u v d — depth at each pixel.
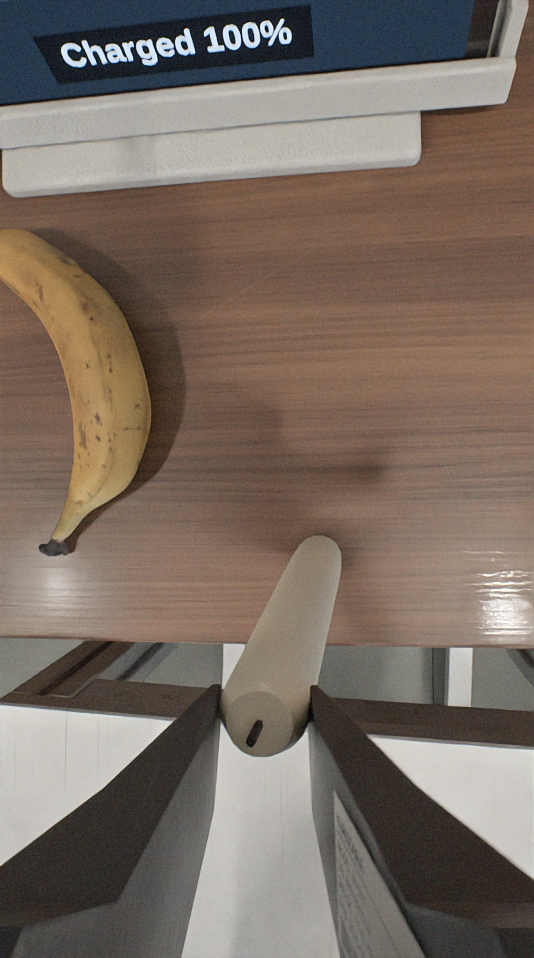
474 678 1.064
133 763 0.087
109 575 0.293
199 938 0.334
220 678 1.122
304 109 0.256
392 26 0.227
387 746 0.321
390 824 0.073
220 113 0.259
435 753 0.318
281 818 0.328
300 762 0.327
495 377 0.270
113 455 0.262
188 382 0.288
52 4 0.221
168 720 0.336
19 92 0.259
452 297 0.272
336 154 0.267
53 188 0.287
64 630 0.296
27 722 0.347
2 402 0.300
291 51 0.238
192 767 0.088
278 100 0.252
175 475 0.288
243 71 0.247
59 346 0.266
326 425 0.279
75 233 0.295
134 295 0.291
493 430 0.270
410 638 0.274
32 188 0.287
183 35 0.232
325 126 0.267
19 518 0.299
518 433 0.268
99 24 0.228
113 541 0.292
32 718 0.346
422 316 0.274
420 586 0.274
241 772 0.331
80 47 0.237
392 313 0.275
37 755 0.346
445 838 0.071
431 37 0.231
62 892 0.061
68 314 0.260
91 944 0.054
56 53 0.240
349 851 0.080
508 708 1.057
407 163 0.269
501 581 0.269
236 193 0.285
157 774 0.084
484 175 0.270
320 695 0.112
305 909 0.326
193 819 0.090
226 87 0.250
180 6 0.221
